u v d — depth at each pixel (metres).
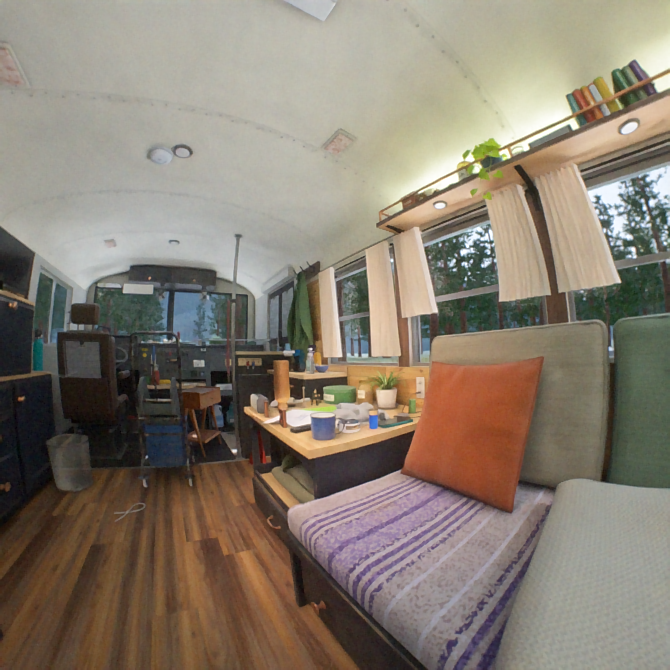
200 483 1.471
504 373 0.629
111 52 0.462
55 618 0.332
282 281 2.678
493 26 0.440
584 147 0.518
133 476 1.363
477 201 0.974
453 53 0.564
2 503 0.553
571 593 0.172
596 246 0.587
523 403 0.557
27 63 0.360
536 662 0.113
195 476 1.562
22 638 0.249
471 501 0.569
